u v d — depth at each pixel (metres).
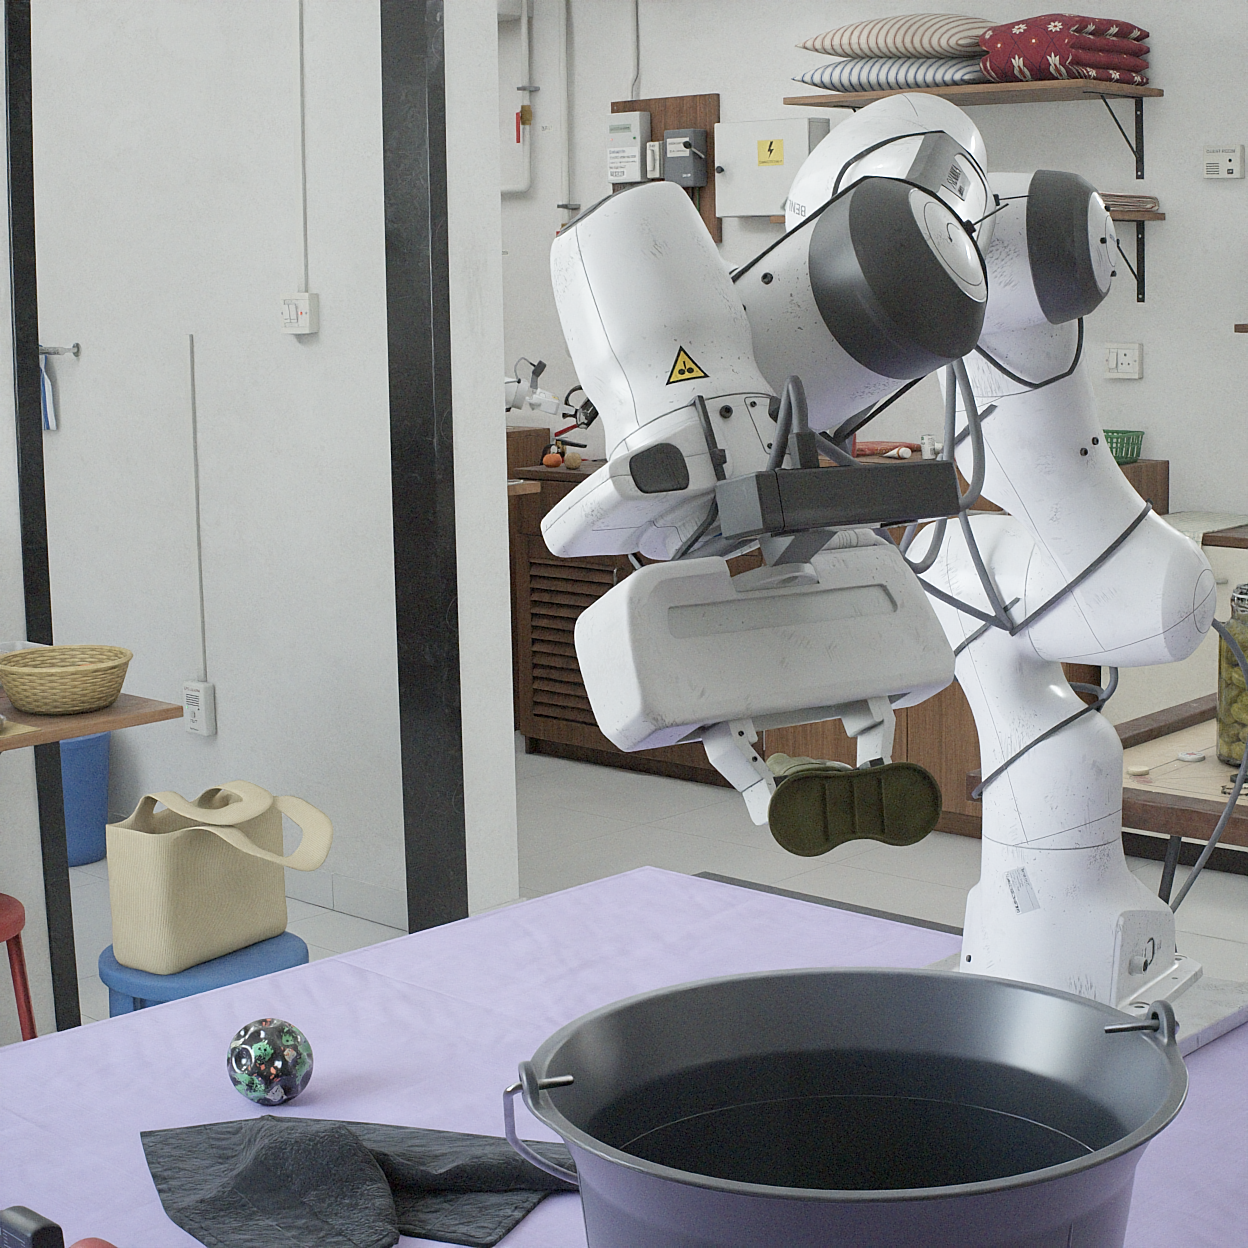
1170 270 5.345
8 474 3.709
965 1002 1.182
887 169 1.260
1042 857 1.715
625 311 1.072
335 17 4.581
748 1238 0.938
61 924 3.856
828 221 1.107
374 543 4.693
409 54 4.326
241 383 4.936
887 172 1.260
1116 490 1.653
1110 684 1.740
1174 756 3.378
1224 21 5.148
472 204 4.432
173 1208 1.431
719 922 2.090
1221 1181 1.450
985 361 1.593
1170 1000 1.767
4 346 3.678
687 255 1.084
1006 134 5.610
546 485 6.285
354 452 4.701
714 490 1.044
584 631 1.024
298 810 3.083
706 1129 1.177
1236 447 5.286
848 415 1.155
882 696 1.080
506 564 4.594
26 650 3.407
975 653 1.724
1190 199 5.280
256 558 4.974
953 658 1.108
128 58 5.092
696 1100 1.173
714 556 1.033
